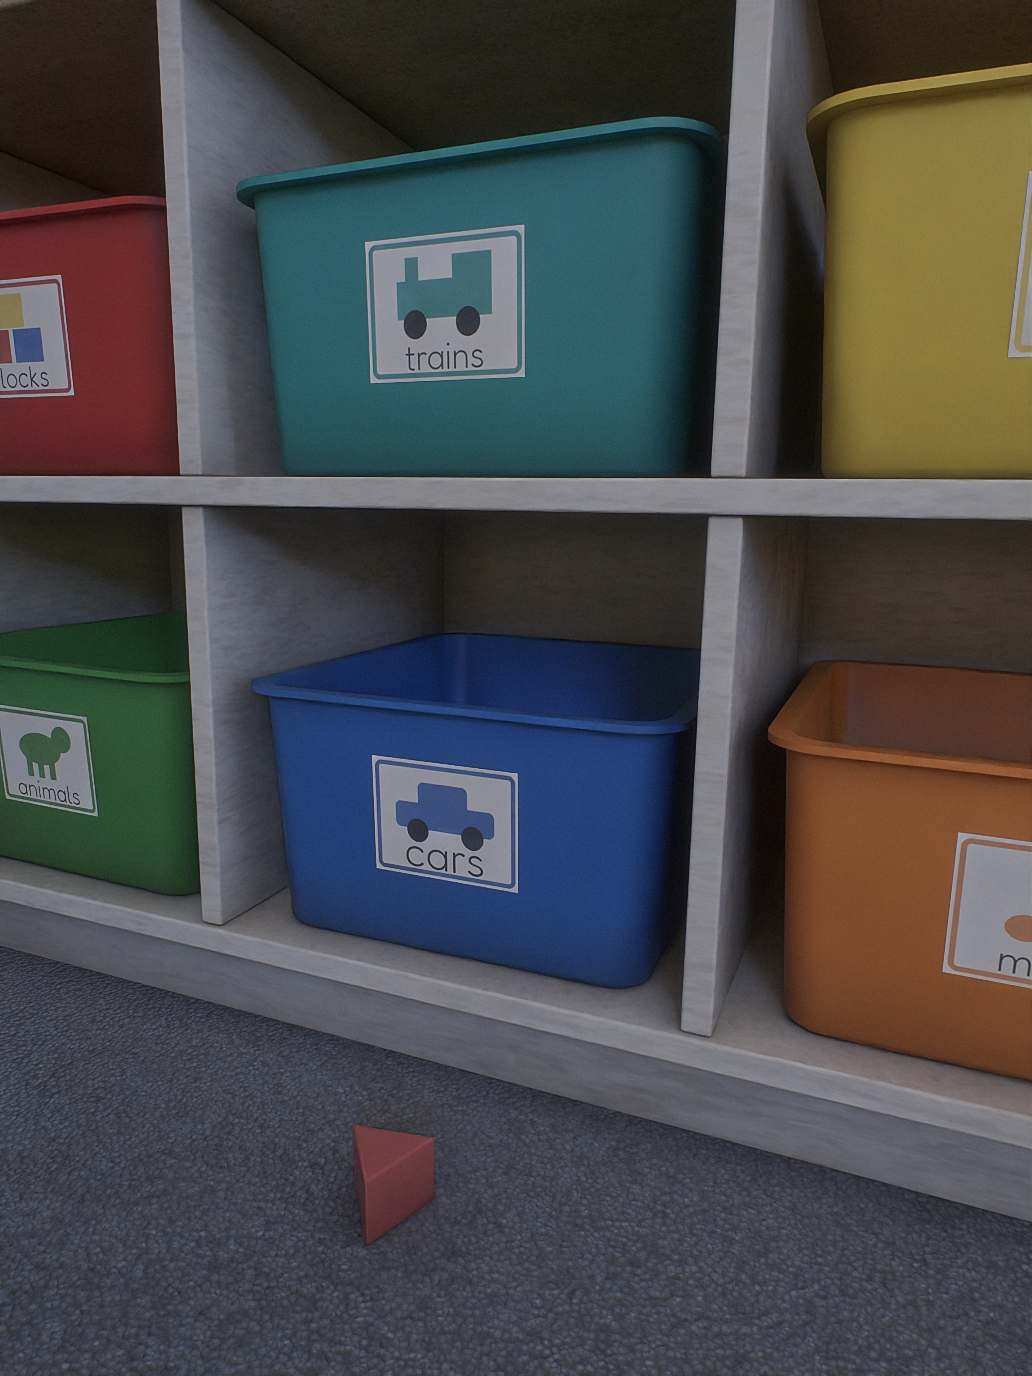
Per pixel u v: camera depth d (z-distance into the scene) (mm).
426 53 561
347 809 547
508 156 444
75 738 622
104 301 555
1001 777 407
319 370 510
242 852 592
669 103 624
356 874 555
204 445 529
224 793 571
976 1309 393
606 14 514
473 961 541
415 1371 360
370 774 536
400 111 644
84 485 557
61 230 555
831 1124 472
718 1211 446
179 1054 565
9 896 645
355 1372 359
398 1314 386
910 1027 447
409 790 528
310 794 555
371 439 506
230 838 580
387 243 477
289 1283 400
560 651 757
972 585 659
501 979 521
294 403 520
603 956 505
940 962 435
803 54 464
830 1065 445
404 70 584
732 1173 471
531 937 520
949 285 386
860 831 436
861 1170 470
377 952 550
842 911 448
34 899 636
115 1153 478
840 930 450
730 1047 459
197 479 524
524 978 523
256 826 603
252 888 605
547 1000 500
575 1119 511
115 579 871
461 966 535
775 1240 428
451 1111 516
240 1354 366
